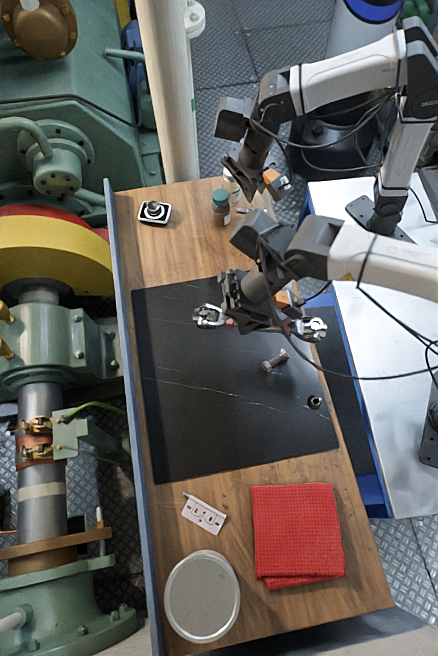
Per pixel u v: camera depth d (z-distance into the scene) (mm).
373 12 1499
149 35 806
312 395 855
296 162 2143
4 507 1565
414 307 946
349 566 736
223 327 922
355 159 2031
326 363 1447
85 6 1608
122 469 1616
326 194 1081
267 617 706
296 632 844
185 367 885
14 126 1207
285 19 2762
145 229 1035
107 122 1401
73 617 1093
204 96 2467
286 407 848
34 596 1079
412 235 1026
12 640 1027
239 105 763
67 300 1782
